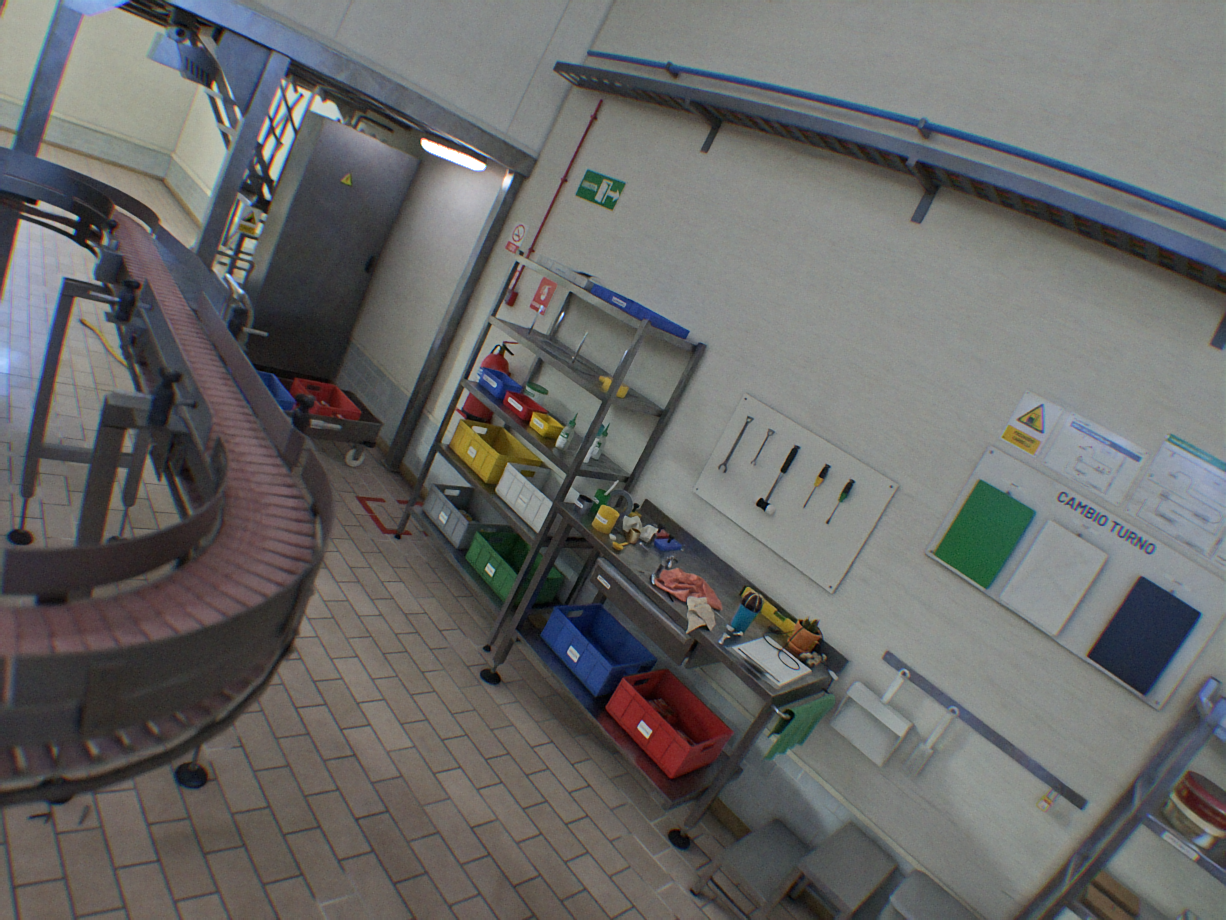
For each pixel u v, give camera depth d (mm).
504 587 3354
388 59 3331
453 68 3577
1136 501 2077
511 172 4220
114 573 796
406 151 5265
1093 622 2111
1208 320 1974
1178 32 2049
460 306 4434
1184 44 2037
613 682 2851
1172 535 1992
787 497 2895
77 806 1585
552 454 3164
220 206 3183
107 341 4277
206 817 1794
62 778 1609
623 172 3727
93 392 3602
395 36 3289
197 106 10090
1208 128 1986
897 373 2666
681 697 2904
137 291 1821
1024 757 2191
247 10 2776
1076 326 2255
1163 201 2016
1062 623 2155
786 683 2325
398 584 3472
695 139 3435
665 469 3326
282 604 892
